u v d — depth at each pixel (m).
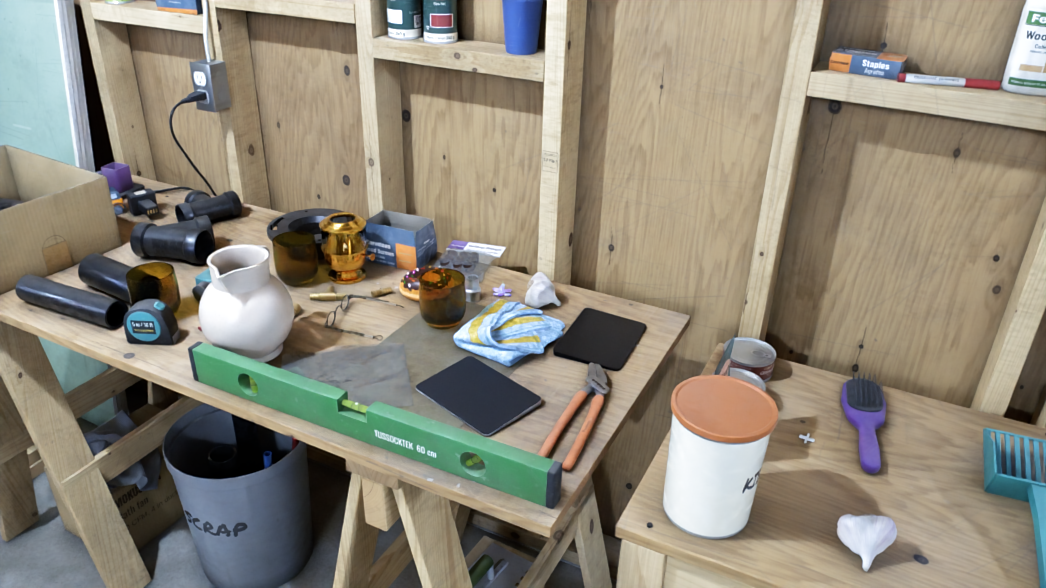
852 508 1.058
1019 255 1.252
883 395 1.290
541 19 1.450
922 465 1.139
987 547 1.000
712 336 1.567
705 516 0.985
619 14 1.381
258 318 1.191
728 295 1.514
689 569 1.010
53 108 1.930
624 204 1.532
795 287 1.446
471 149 1.637
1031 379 1.323
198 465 1.838
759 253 1.356
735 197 1.426
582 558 1.651
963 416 1.245
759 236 1.343
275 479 1.664
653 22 1.360
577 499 1.602
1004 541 1.010
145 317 1.260
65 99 1.899
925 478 1.114
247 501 1.647
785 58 1.288
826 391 1.296
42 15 1.842
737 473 0.948
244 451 1.782
